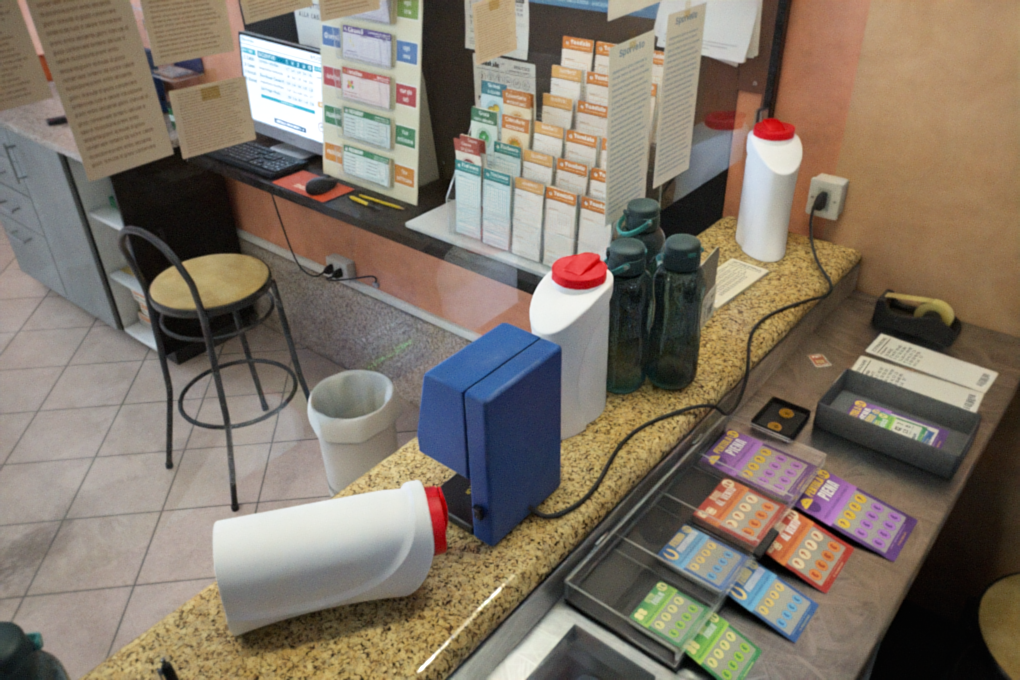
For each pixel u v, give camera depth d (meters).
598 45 1.848
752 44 1.703
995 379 1.521
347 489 1.175
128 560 2.531
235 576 0.892
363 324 3.119
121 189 2.959
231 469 2.637
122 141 0.709
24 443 3.014
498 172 1.964
